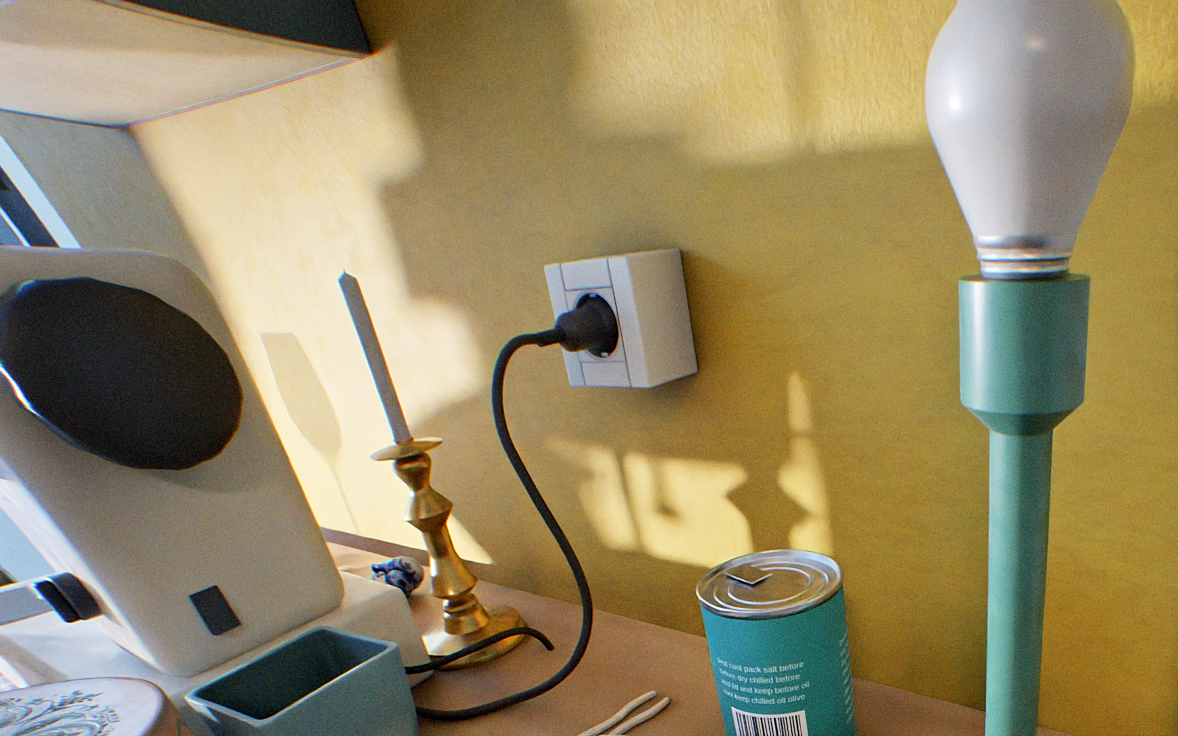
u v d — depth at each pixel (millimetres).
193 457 378
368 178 572
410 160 539
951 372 424
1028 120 191
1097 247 350
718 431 532
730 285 463
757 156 408
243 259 725
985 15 183
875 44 347
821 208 407
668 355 483
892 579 524
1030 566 287
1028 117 190
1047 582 465
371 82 518
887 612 542
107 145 741
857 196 394
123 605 395
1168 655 449
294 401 823
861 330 437
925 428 451
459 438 692
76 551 377
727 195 430
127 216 798
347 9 486
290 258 683
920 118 356
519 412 628
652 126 428
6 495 379
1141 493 406
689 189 439
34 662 468
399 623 524
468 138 500
